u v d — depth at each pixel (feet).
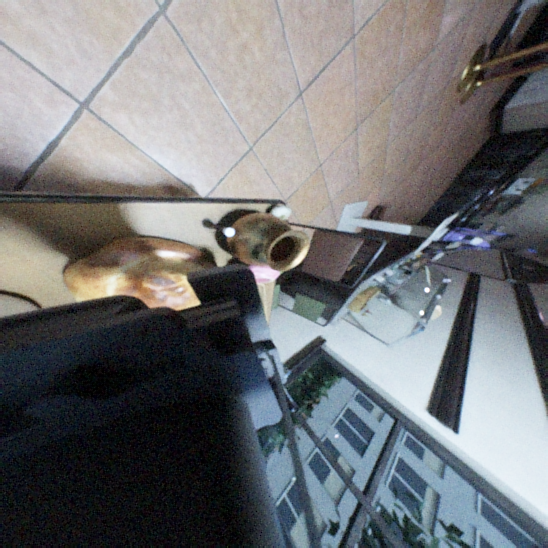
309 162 3.507
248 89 2.167
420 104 4.436
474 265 9.179
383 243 1.847
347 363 3.521
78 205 0.580
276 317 4.608
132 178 2.064
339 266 2.352
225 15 1.691
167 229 0.805
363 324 4.522
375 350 3.766
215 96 2.028
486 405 2.846
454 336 4.215
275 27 1.951
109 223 0.661
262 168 2.979
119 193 2.082
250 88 2.173
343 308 3.799
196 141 2.197
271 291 1.914
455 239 4.346
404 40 3.000
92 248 0.681
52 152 1.615
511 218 12.338
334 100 2.952
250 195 3.187
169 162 2.173
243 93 2.164
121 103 1.664
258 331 0.212
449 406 2.749
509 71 4.709
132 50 1.518
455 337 4.180
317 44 2.290
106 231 0.672
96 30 1.366
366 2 2.310
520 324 4.844
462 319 4.855
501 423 2.621
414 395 2.935
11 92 1.327
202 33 1.679
